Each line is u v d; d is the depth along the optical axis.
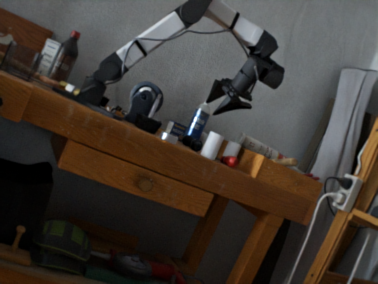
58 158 0.984
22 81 0.840
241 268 1.248
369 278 1.542
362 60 1.944
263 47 1.107
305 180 1.269
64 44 1.239
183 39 1.533
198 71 1.582
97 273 1.082
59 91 0.999
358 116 1.731
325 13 1.791
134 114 1.164
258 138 1.761
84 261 1.106
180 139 1.439
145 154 1.023
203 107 1.376
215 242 1.774
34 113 0.890
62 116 0.918
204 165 1.100
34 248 1.034
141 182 1.001
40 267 1.003
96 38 1.395
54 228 1.035
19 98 0.788
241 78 1.146
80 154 0.955
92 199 1.501
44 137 1.386
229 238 1.802
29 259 0.979
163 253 1.677
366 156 1.203
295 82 1.788
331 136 1.709
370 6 1.905
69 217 1.332
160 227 1.646
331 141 1.696
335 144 1.680
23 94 0.789
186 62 1.555
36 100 0.886
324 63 1.838
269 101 1.747
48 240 1.008
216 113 1.186
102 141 0.970
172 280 1.263
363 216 1.130
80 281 1.036
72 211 1.477
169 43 1.511
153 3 1.456
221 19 1.075
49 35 1.310
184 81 1.565
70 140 0.940
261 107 1.736
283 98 1.777
